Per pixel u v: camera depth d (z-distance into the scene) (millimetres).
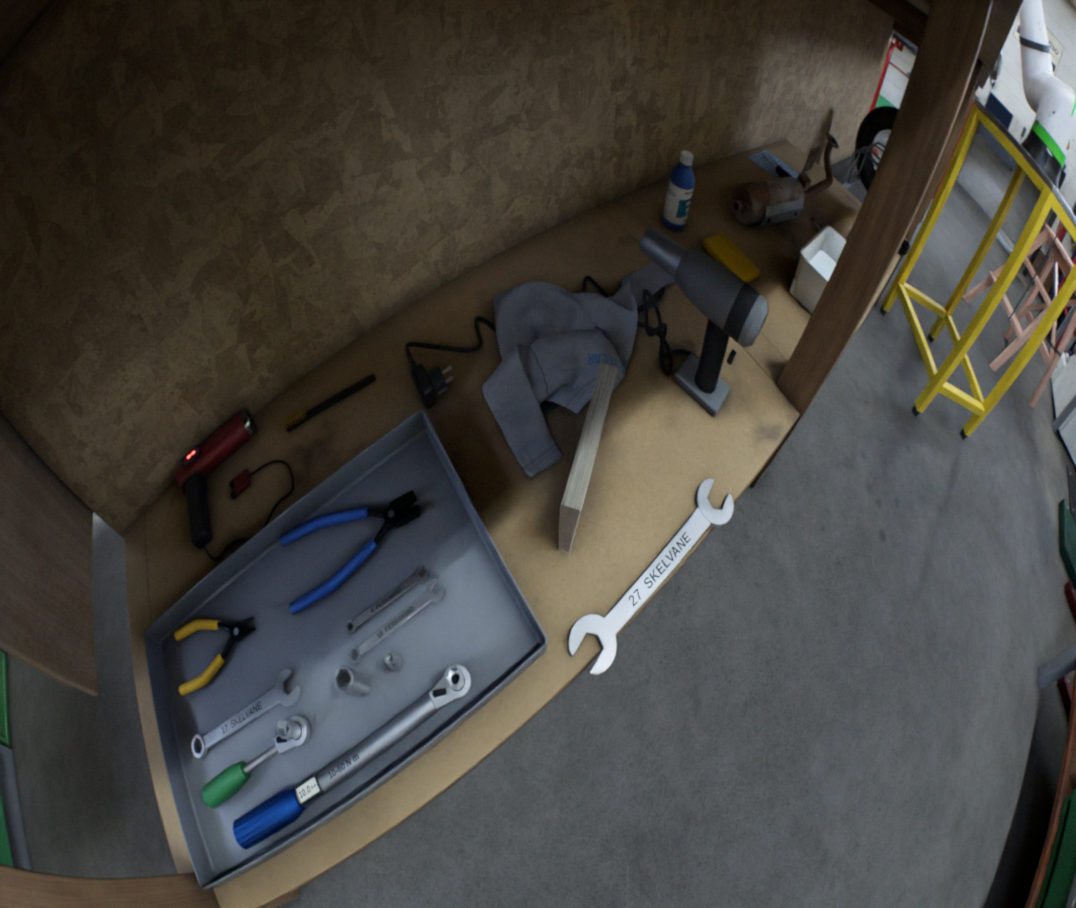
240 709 402
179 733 367
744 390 656
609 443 602
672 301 748
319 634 460
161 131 282
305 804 345
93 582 629
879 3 647
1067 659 386
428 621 479
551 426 613
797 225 933
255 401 606
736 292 498
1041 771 363
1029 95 348
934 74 230
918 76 250
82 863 284
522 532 538
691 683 647
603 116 736
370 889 473
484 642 470
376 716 422
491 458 587
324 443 591
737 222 902
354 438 597
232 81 319
